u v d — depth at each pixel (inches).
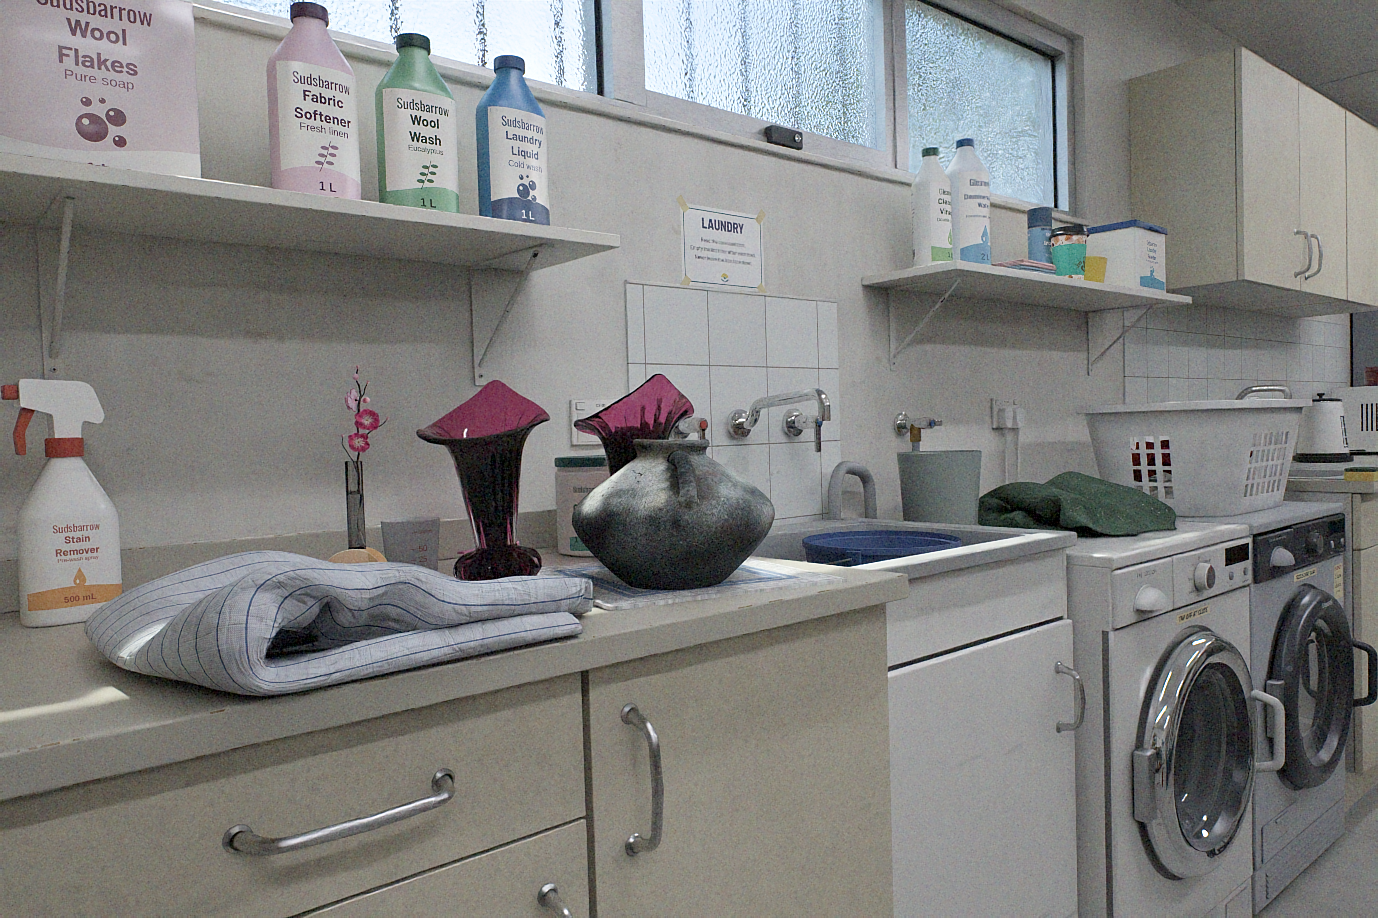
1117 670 63.25
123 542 45.76
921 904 52.92
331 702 27.75
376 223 45.31
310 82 45.31
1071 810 63.63
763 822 40.90
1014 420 95.07
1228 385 131.70
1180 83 108.25
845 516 79.96
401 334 54.73
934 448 88.03
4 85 38.30
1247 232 104.62
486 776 32.33
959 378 90.56
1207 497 84.10
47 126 39.17
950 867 54.69
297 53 45.06
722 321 70.52
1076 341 104.92
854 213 80.54
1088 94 106.42
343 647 28.56
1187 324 122.98
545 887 33.73
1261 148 107.17
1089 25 106.50
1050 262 91.50
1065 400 103.43
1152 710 65.34
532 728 33.49
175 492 47.21
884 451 83.28
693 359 68.71
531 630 32.06
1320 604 83.95
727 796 39.54
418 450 55.43
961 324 90.73
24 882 23.97
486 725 32.32
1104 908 64.14
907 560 52.90
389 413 54.29
